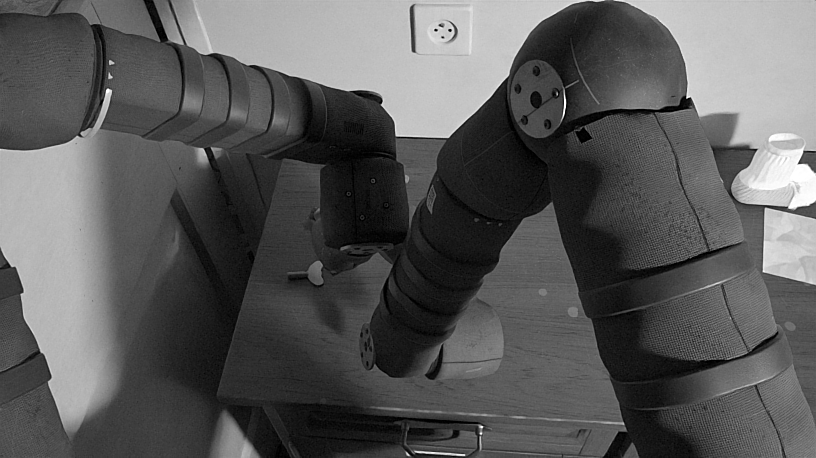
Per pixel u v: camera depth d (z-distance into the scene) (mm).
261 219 1252
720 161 984
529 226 924
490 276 875
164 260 992
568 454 901
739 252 324
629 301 327
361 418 860
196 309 1119
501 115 390
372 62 942
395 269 556
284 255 911
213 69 451
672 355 320
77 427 765
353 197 537
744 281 323
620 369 344
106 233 813
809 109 935
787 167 870
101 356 813
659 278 319
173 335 1033
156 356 978
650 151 324
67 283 736
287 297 869
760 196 909
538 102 350
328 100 519
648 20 341
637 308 325
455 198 457
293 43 927
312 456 996
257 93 471
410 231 542
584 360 794
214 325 1203
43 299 694
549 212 938
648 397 327
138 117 433
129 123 443
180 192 1022
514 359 799
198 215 1092
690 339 316
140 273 906
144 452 950
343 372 799
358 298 863
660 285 319
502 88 400
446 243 481
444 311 540
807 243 884
